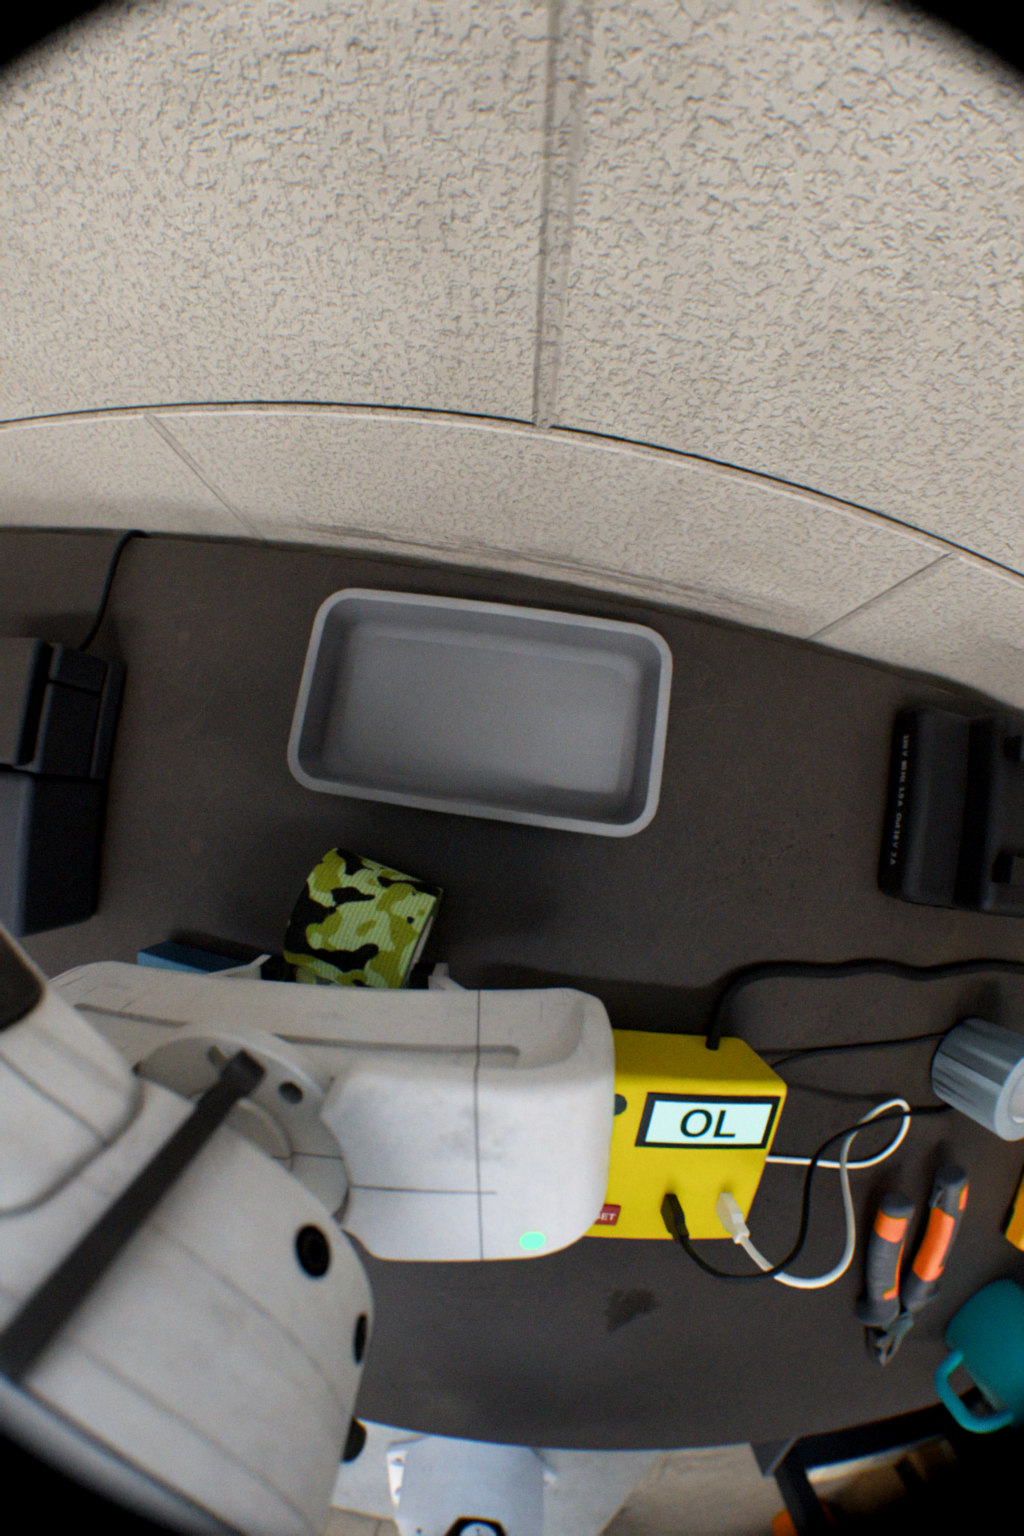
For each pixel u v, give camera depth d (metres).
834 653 0.324
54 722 0.198
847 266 0.087
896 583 0.220
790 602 0.274
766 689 0.243
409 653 0.245
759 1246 0.206
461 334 0.142
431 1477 0.235
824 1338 0.193
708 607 0.310
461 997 0.153
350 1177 0.089
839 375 0.121
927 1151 0.210
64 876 0.207
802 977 0.226
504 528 0.269
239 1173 0.055
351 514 0.280
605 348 0.138
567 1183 0.091
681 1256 0.207
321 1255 0.054
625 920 0.231
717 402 0.149
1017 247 0.061
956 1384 0.175
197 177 0.084
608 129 0.070
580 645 0.238
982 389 0.103
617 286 0.114
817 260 0.088
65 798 0.208
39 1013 0.057
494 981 0.229
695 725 0.242
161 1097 0.060
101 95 0.054
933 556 0.189
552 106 0.067
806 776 0.238
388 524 0.286
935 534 0.174
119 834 0.238
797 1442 0.377
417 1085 0.091
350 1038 0.125
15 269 0.101
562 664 0.244
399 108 0.070
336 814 0.238
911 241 0.073
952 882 0.203
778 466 0.171
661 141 0.071
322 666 0.224
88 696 0.219
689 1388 0.191
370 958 0.177
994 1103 0.166
